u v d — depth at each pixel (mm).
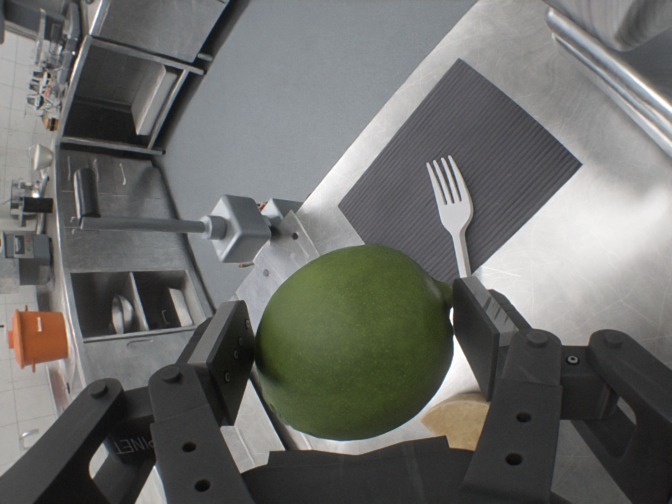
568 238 301
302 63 1800
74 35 1758
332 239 472
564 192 302
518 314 100
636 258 262
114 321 2009
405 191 403
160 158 2846
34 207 1827
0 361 1693
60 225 1812
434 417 349
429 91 385
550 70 303
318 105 1725
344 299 104
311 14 1767
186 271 2289
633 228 263
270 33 1976
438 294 120
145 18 1828
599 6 132
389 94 1477
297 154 1810
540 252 317
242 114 2112
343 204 457
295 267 507
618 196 271
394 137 411
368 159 437
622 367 65
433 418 350
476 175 353
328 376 99
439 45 375
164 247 2291
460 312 116
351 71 1600
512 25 322
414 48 1397
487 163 345
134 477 73
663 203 246
